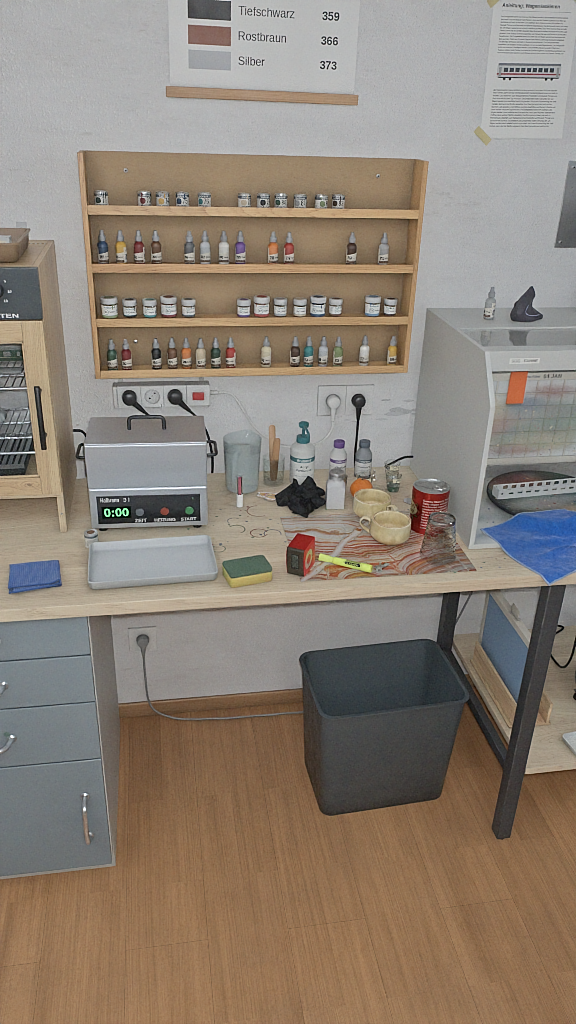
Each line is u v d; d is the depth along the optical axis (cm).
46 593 164.0
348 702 237.6
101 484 181.3
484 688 234.6
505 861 212.0
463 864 210.7
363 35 180.1
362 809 224.6
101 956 185.0
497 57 186.6
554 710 227.0
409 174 194.8
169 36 173.6
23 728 174.3
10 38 169.4
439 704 209.7
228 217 192.4
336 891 202.3
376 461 230.0
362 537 189.0
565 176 202.0
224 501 204.0
